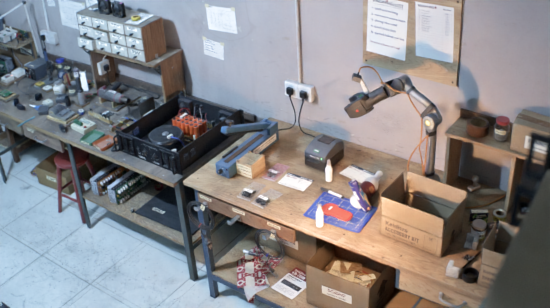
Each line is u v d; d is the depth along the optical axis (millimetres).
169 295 4210
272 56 3986
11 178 5378
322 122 4009
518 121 3070
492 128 3307
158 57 4296
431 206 3276
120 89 4781
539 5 2903
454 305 2953
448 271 2968
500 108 3281
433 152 3246
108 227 4798
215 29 4142
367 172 3676
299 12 3718
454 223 3097
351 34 3591
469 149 3504
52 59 5293
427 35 3315
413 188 3296
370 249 3169
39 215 4949
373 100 3293
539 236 1166
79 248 4618
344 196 3516
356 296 3554
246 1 3895
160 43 4295
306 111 4040
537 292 1053
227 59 4208
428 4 3227
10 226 4851
